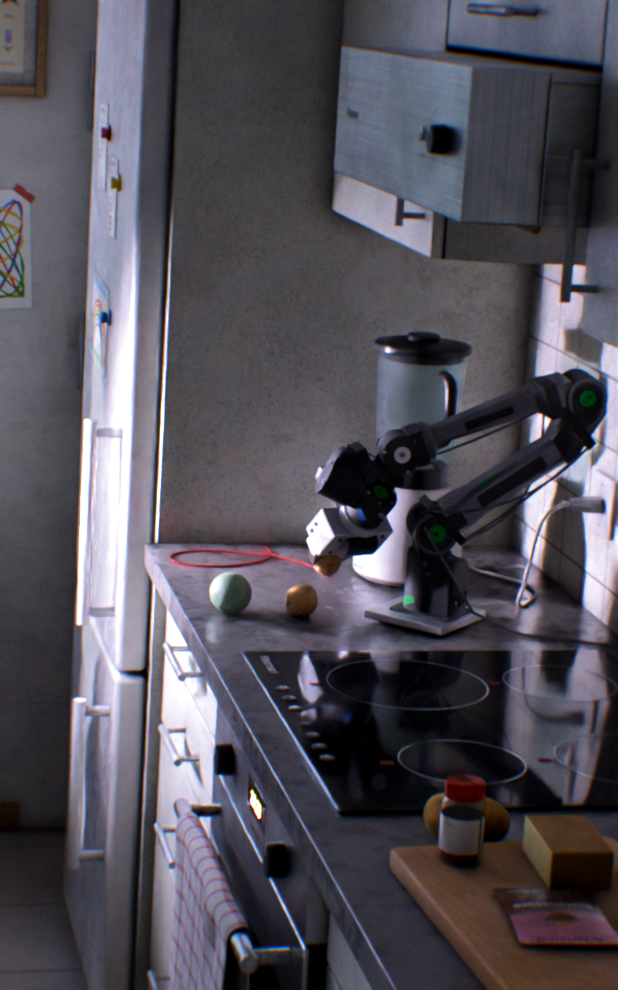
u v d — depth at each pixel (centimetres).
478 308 359.1
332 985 242.8
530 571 353.2
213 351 351.6
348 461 313.0
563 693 289.4
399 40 309.9
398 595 334.2
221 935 259.3
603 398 313.1
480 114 228.4
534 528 357.7
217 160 344.9
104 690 376.2
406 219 305.0
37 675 470.0
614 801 251.0
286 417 356.5
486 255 294.5
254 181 346.8
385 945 210.7
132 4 353.4
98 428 357.5
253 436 356.0
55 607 467.5
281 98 344.8
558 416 312.8
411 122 250.1
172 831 342.4
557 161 231.2
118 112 368.2
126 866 371.1
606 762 263.9
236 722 277.8
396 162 256.3
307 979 248.0
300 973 247.4
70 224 450.1
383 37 318.7
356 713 276.2
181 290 348.3
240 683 287.3
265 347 353.2
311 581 339.1
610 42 227.4
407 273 355.3
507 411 314.0
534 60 268.8
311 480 359.7
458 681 291.7
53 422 458.6
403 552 336.0
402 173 253.6
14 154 444.7
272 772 255.9
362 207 329.6
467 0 277.7
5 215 446.9
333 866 229.0
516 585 344.2
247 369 353.4
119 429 358.1
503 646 311.1
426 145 237.1
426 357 330.3
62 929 428.1
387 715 276.1
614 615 321.6
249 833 278.3
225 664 294.9
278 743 265.3
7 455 458.1
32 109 443.4
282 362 354.3
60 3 439.9
